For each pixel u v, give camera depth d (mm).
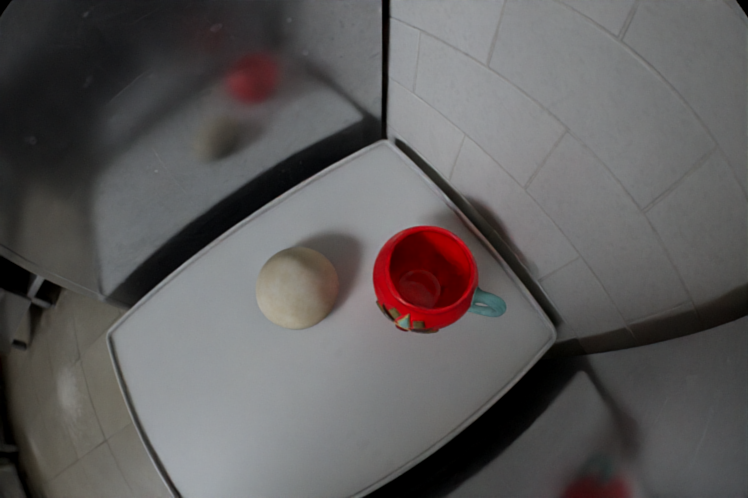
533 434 209
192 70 184
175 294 343
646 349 161
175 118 213
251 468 264
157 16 112
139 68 141
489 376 303
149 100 175
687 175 100
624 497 66
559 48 139
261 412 291
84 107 122
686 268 129
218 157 294
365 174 404
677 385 95
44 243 161
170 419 280
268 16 183
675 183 114
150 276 355
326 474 265
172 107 200
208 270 356
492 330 323
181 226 335
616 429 123
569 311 314
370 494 304
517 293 338
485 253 358
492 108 247
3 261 335
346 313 334
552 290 328
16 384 457
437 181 435
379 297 269
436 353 316
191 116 225
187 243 368
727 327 70
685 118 79
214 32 165
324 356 316
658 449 72
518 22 150
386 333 325
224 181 331
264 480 259
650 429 92
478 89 245
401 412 292
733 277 78
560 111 181
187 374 304
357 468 268
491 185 328
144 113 181
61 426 459
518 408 284
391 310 257
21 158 84
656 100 94
